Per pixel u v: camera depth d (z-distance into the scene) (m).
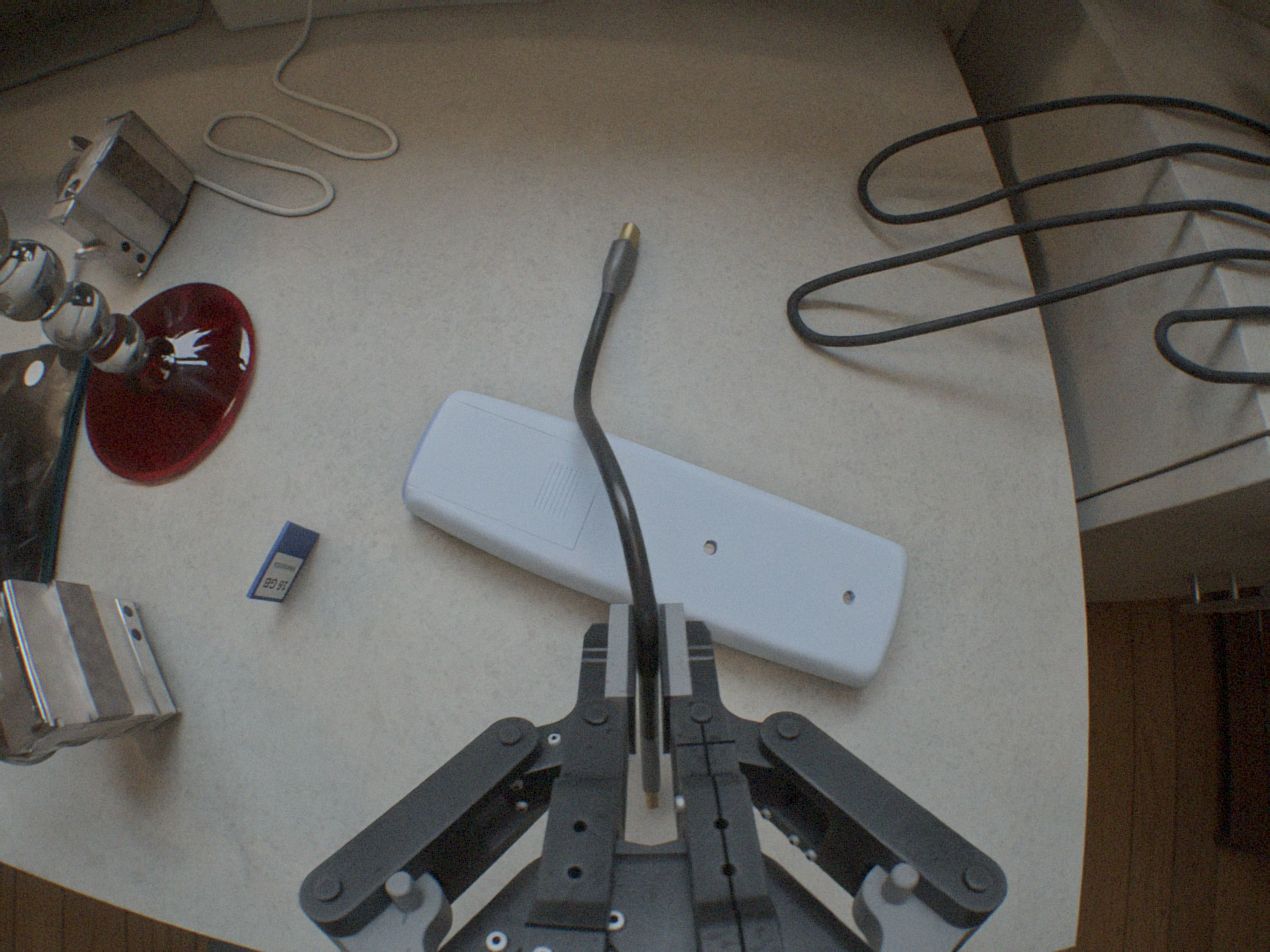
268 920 0.169
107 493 0.210
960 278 0.257
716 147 0.270
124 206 0.214
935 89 0.298
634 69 0.285
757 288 0.247
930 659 0.208
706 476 0.200
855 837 0.094
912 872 0.081
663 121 0.274
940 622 0.212
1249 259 0.173
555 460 0.199
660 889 0.085
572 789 0.098
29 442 0.205
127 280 0.239
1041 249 0.296
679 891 0.084
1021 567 0.219
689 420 0.229
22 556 0.191
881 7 0.322
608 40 0.292
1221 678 0.926
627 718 0.127
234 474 0.215
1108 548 0.313
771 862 0.089
